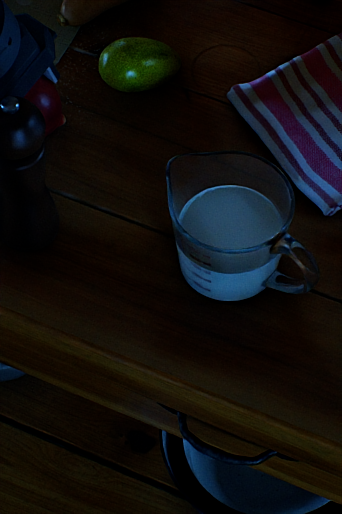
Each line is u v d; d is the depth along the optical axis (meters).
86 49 1.474
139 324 1.301
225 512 1.921
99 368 1.312
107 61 1.387
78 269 1.333
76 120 1.425
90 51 1.472
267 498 1.938
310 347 1.288
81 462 1.975
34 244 1.331
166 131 1.417
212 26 1.489
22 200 1.286
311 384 1.268
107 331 1.298
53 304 1.313
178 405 1.301
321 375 1.273
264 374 1.274
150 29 1.488
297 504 1.929
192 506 1.940
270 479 1.953
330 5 1.504
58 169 1.393
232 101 1.418
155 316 1.306
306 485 1.407
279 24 1.490
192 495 1.903
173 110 1.431
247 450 1.402
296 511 1.911
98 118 1.426
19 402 2.024
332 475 1.365
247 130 1.417
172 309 1.309
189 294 1.318
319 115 1.412
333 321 1.302
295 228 1.355
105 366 1.303
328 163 1.380
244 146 1.407
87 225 1.359
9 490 1.954
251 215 1.292
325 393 1.263
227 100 1.438
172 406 1.308
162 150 1.405
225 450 1.424
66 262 1.337
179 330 1.298
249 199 1.301
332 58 1.445
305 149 1.387
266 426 1.258
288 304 1.312
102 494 1.950
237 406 1.258
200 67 1.460
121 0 1.478
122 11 1.501
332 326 1.299
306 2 1.506
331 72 1.439
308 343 1.290
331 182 1.360
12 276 1.329
